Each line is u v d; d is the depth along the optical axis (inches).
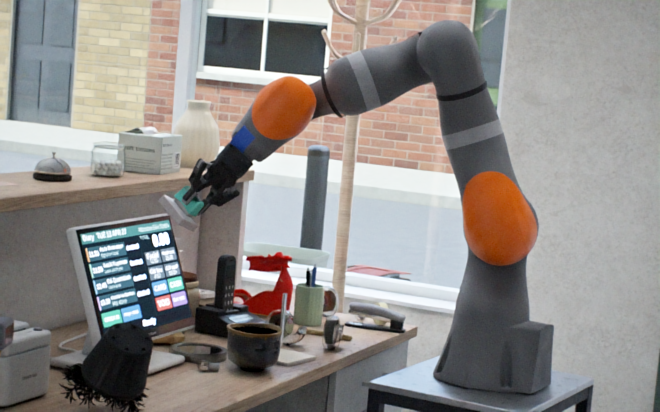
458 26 128.88
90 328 111.68
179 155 143.40
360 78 129.41
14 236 124.61
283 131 129.99
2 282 123.87
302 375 121.91
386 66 129.82
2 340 96.29
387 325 145.27
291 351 128.57
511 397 128.98
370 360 137.82
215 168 130.75
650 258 194.96
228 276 135.13
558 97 198.38
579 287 199.10
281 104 129.31
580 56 196.78
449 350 133.81
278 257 143.18
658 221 194.19
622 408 197.92
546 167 199.74
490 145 130.31
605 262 197.43
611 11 194.69
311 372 123.54
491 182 129.30
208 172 131.15
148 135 139.67
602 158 196.58
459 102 129.32
